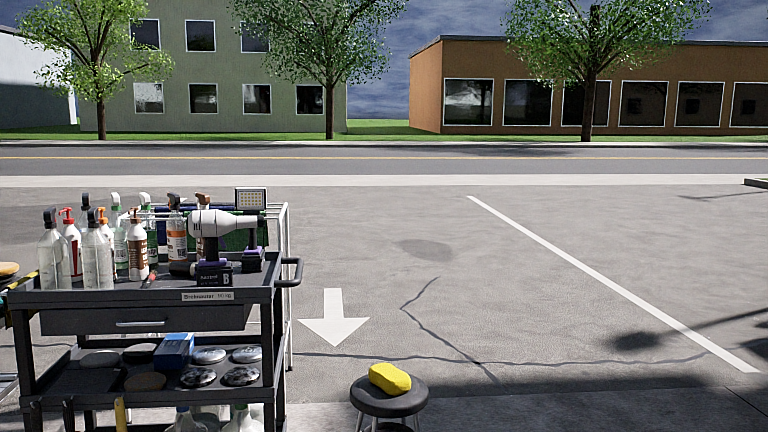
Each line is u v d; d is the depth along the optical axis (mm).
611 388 3139
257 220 1929
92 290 1789
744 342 3778
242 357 2161
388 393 2247
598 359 3502
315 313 4238
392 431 2459
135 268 1990
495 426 2754
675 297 4672
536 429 2732
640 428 2748
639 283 5040
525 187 11106
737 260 5842
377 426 2240
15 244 6237
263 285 1966
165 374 2064
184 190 10312
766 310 4388
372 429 2237
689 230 7277
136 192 10025
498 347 3664
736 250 6259
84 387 1911
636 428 2748
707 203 9396
